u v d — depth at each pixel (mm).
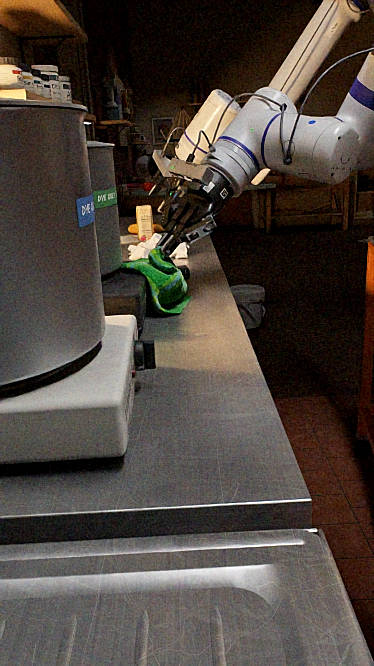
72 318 492
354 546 1632
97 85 3838
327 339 3327
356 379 2758
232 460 488
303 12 6915
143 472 478
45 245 453
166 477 469
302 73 1495
